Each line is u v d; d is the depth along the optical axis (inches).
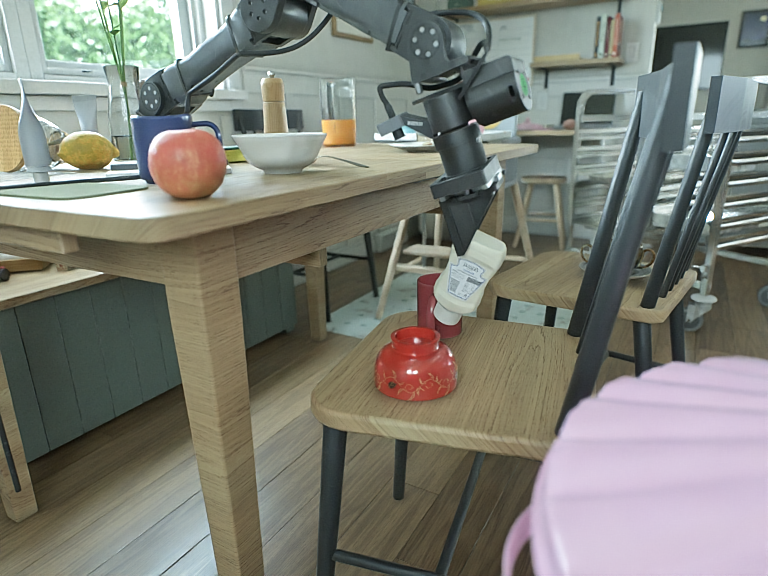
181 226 19.98
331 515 30.98
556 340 35.93
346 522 45.24
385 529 44.37
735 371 16.36
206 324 25.46
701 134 35.86
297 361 75.83
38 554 42.57
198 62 31.69
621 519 10.81
